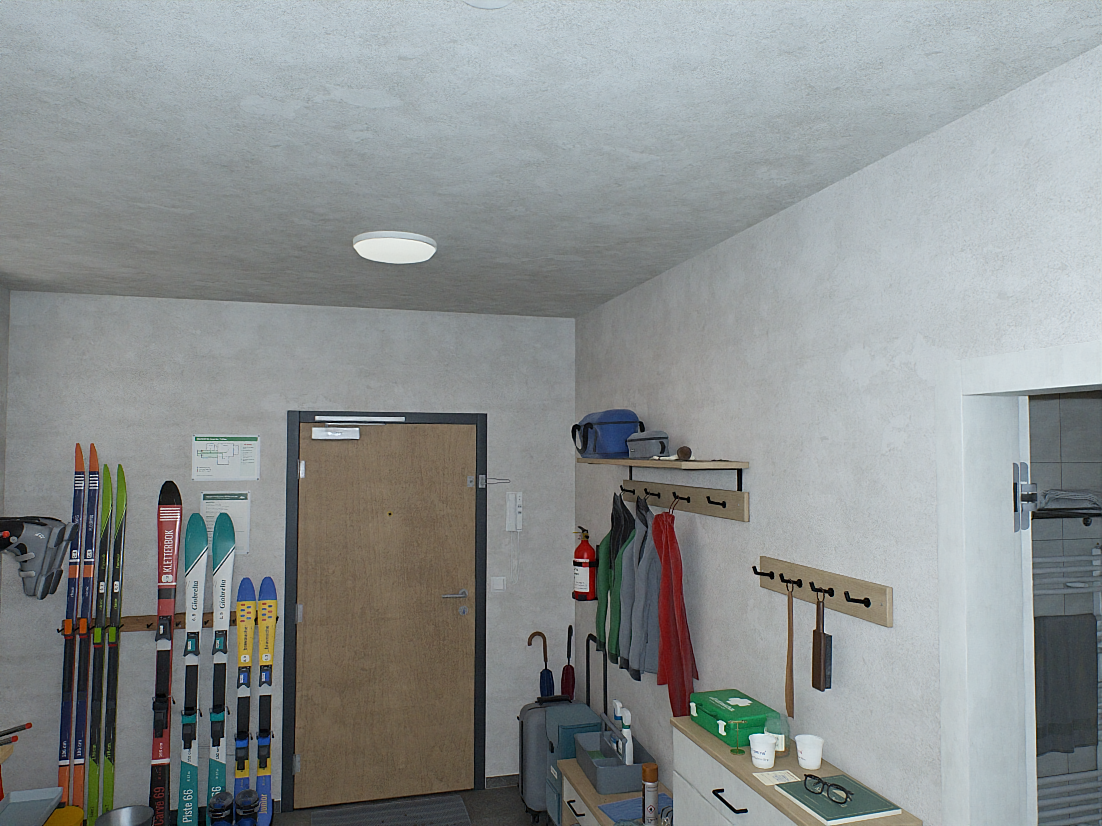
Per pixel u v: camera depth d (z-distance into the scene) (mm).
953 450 1771
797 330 2384
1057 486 3077
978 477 1755
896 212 1975
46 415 3784
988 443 1765
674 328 3229
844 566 2153
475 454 4322
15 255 3081
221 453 3983
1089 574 3103
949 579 1777
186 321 3967
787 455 2426
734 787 2158
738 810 2084
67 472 3799
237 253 3039
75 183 2239
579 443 4417
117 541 3788
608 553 3642
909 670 1909
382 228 2688
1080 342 1488
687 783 2438
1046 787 3008
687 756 2437
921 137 1892
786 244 2447
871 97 1678
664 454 3047
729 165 2082
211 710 3930
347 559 4119
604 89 1644
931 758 1837
